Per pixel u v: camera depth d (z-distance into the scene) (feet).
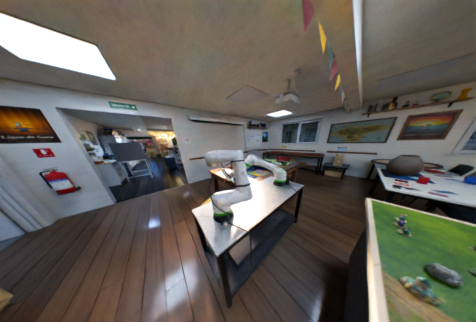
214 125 9.575
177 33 2.489
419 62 3.785
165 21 2.237
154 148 29.714
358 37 2.458
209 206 2.787
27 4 1.897
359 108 8.029
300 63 3.622
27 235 4.357
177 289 2.585
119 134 15.343
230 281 2.430
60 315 2.250
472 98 5.230
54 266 3.183
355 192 6.819
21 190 4.326
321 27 1.957
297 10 1.777
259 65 3.648
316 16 1.762
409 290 0.973
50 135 4.649
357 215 4.814
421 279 0.940
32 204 4.509
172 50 2.939
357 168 9.327
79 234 4.315
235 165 2.389
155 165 17.796
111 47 2.784
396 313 0.855
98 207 6.073
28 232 4.504
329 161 10.739
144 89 4.962
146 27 2.338
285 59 3.417
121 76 3.968
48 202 5.001
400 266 1.160
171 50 2.938
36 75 3.749
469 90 5.289
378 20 2.365
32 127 4.358
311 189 7.431
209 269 2.969
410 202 5.308
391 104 6.903
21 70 3.485
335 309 2.199
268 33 2.565
